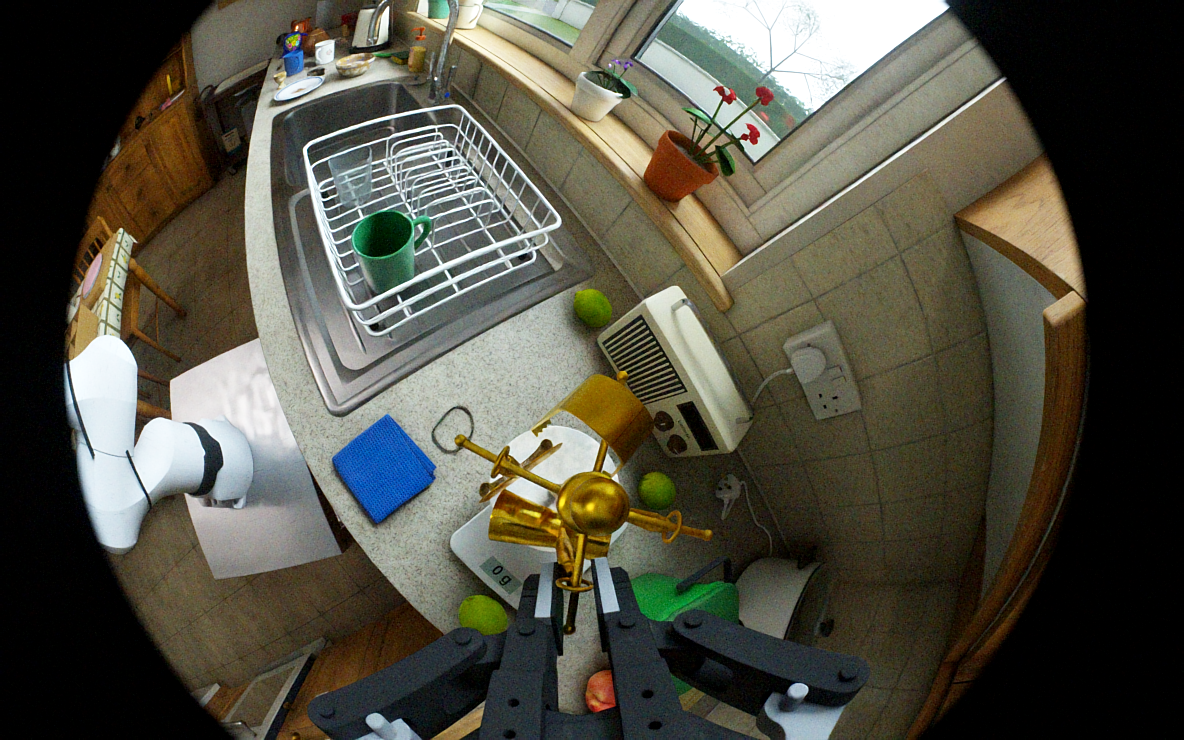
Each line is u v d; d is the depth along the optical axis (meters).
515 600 0.303
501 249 0.483
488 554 0.314
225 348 0.729
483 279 0.452
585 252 0.554
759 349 0.435
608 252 0.576
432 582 0.284
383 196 0.411
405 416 0.342
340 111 0.465
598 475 0.092
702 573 0.312
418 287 0.403
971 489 0.138
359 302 0.356
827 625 0.261
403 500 0.299
